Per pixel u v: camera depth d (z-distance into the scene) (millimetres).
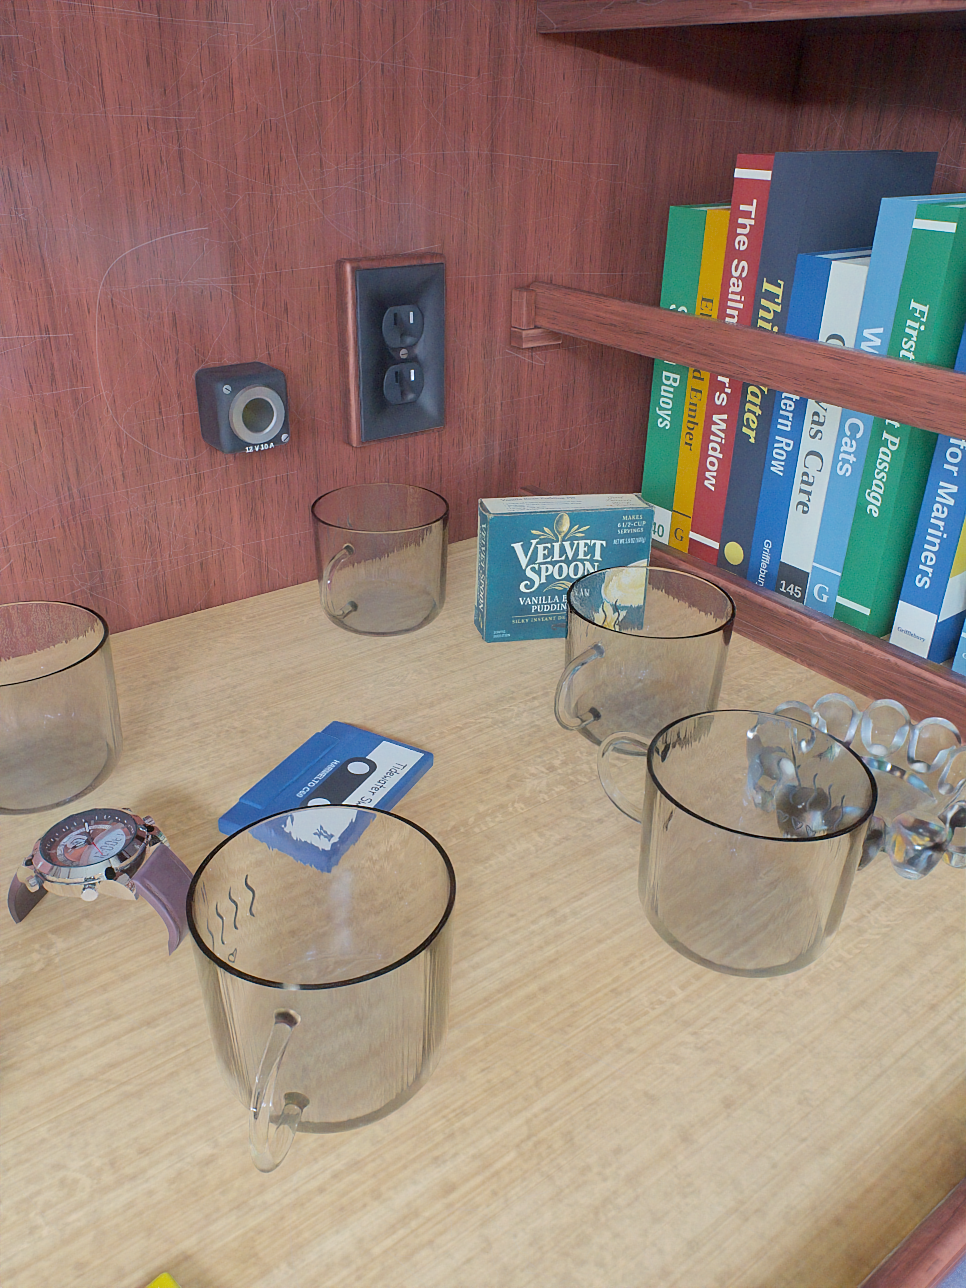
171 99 565
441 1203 326
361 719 579
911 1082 370
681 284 709
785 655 649
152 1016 390
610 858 476
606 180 768
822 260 617
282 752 549
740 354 615
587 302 709
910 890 460
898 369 536
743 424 699
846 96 814
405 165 665
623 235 799
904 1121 355
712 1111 358
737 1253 313
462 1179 333
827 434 647
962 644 613
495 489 822
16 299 557
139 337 605
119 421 617
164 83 560
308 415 693
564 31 661
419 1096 361
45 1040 379
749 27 738
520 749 555
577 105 727
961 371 519
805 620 629
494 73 677
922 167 672
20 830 487
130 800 509
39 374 579
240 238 618
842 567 665
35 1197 325
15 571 615
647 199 800
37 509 608
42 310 567
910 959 423
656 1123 353
